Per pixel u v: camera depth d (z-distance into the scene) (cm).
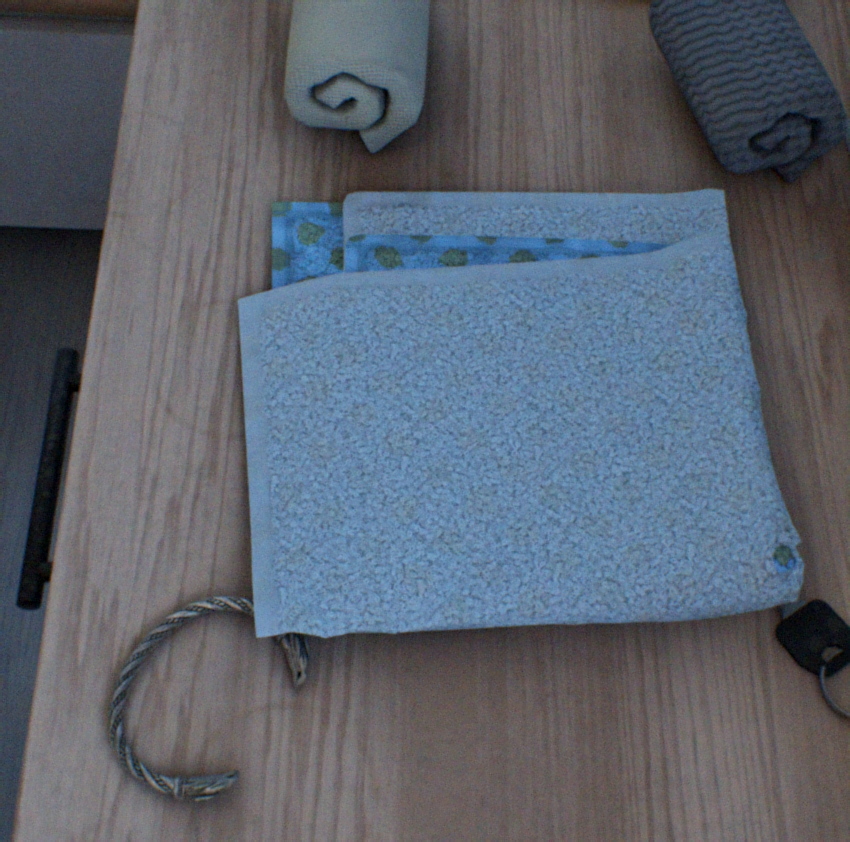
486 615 50.9
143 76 64.6
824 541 54.7
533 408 55.0
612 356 56.4
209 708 50.1
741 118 59.1
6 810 128.4
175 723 49.8
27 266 158.1
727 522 52.0
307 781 49.0
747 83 59.2
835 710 51.2
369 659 51.3
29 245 159.5
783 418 57.4
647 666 51.8
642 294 57.9
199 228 60.5
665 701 51.2
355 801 48.8
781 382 58.2
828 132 61.0
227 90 64.4
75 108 137.3
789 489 55.8
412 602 50.8
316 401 54.9
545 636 52.1
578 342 56.6
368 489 52.9
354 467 53.3
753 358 58.7
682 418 55.0
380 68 58.6
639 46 67.2
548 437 54.4
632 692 51.3
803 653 52.1
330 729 50.0
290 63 59.4
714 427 54.3
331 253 59.7
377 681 50.9
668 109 65.3
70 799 48.3
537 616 51.1
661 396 55.5
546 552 51.9
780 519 51.9
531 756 49.9
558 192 62.5
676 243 58.8
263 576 51.3
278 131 63.4
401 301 57.2
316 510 52.6
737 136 59.6
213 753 49.3
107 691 50.2
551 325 57.0
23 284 156.9
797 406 57.7
